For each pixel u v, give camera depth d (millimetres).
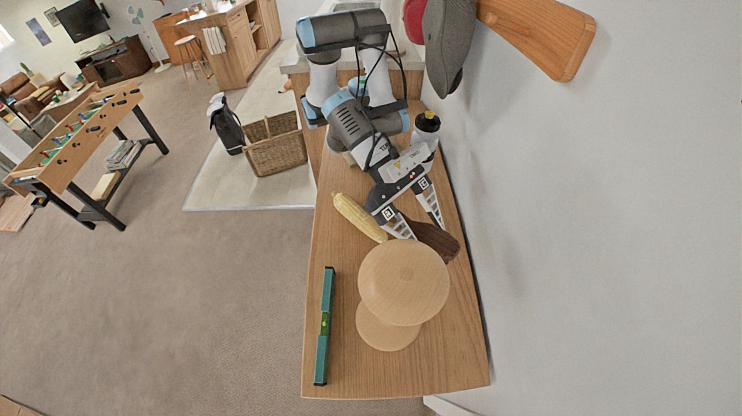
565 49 217
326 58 435
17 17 2091
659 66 126
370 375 419
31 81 2897
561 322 262
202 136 2106
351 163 727
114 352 959
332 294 501
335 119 401
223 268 1337
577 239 248
